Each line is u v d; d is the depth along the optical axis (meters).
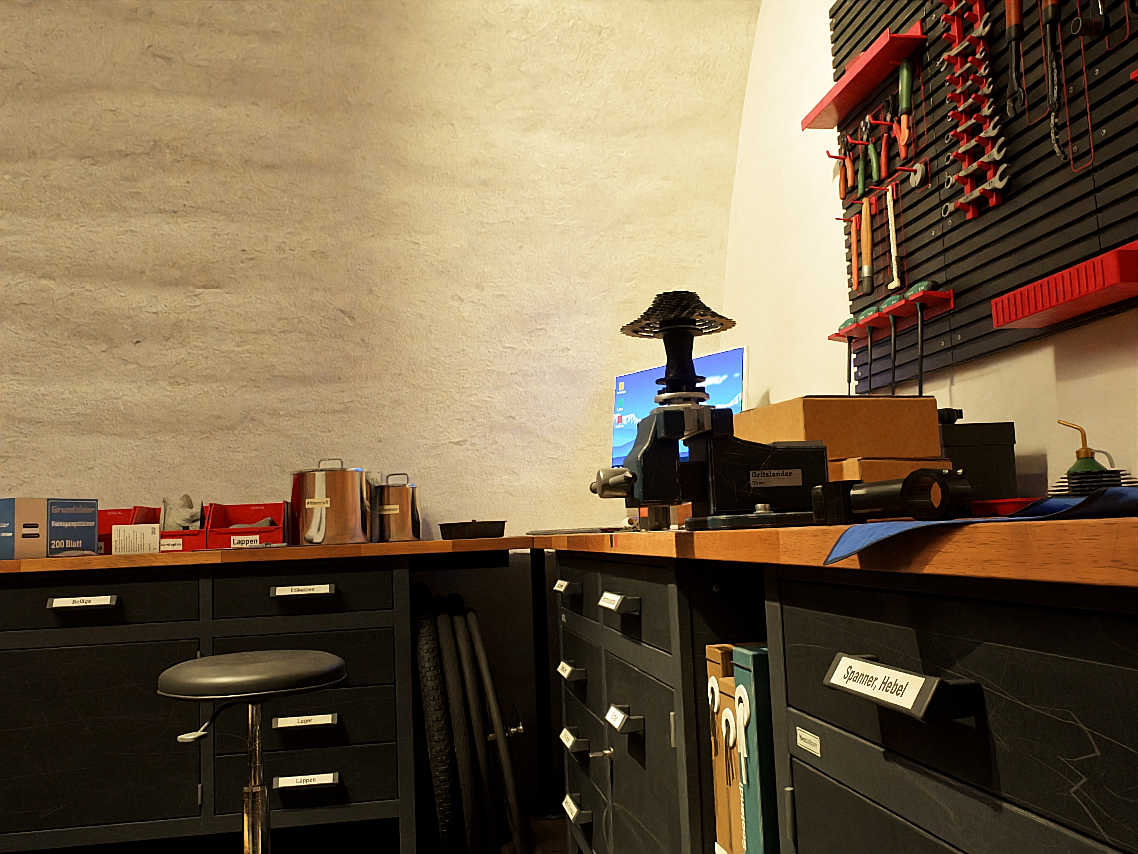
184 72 2.765
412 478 3.237
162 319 3.023
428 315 3.151
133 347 3.043
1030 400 1.701
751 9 2.918
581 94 2.962
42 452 3.038
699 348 3.356
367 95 2.882
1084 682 0.525
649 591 1.479
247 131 2.870
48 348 2.997
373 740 2.486
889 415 1.452
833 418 1.421
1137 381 1.452
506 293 3.174
